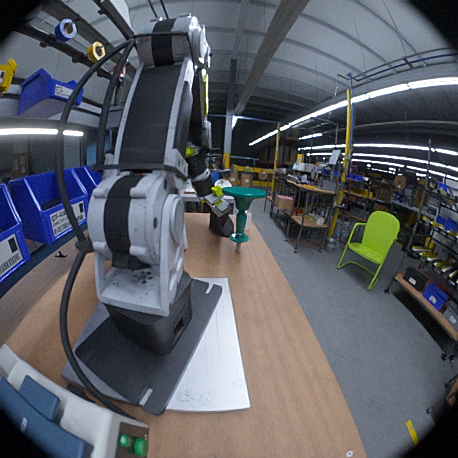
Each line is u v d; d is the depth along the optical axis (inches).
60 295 7.59
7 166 53.75
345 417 2.69
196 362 5.79
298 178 99.10
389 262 74.71
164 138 5.29
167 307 4.91
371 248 62.89
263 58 82.72
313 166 98.96
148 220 4.27
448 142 119.71
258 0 62.37
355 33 64.05
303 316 8.99
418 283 35.95
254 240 19.26
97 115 14.91
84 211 11.09
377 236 61.16
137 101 5.06
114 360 4.67
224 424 3.43
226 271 13.37
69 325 5.92
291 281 63.00
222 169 18.78
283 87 277.08
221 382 4.98
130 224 4.22
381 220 60.50
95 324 6.35
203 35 4.72
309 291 56.98
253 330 8.16
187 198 41.98
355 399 16.95
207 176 16.92
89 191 12.93
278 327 8.32
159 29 3.52
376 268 69.61
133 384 3.96
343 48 101.00
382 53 68.98
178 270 6.48
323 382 4.77
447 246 33.43
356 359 27.51
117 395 3.45
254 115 524.75
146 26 3.36
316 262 77.00
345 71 150.29
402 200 120.77
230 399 4.26
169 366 5.12
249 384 5.21
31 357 2.75
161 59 4.79
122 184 4.55
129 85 248.86
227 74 251.00
